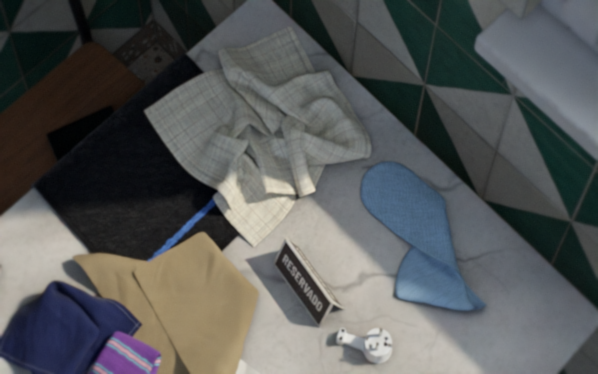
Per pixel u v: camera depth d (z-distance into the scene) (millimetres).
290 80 1840
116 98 2194
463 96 1873
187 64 1877
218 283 1716
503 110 1808
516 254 1760
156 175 1800
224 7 2369
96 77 2212
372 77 2068
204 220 1771
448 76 1872
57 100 2191
